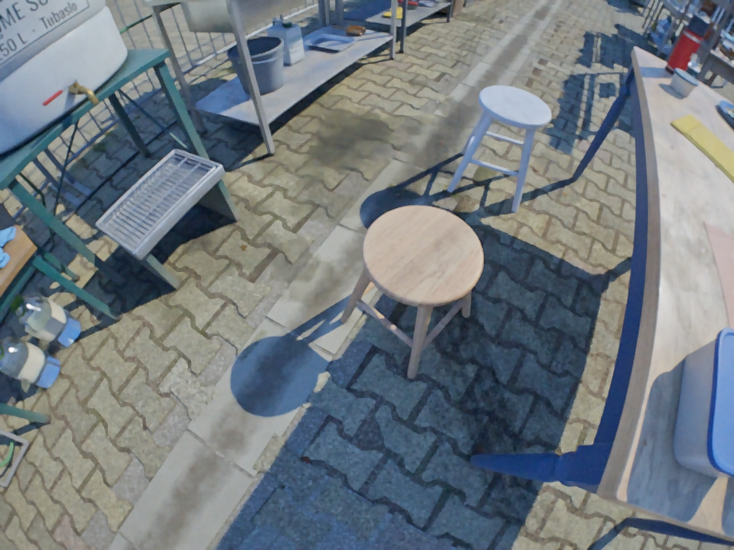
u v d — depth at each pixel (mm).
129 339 1148
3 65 463
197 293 1243
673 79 703
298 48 1678
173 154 1189
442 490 918
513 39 2490
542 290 1244
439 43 2324
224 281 1267
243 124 1764
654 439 290
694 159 540
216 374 1099
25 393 1010
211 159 1622
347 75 2021
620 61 2509
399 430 1012
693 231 436
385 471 949
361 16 2141
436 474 942
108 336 1152
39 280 1282
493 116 1098
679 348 341
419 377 1094
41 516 775
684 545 719
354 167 1557
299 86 1604
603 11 3723
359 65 2093
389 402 1056
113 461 923
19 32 439
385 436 1004
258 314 1208
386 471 949
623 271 1284
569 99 1964
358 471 950
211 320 1193
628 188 1541
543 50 2410
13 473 827
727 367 258
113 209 1055
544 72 2155
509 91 1169
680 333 351
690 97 717
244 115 1483
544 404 1035
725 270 397
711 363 275
